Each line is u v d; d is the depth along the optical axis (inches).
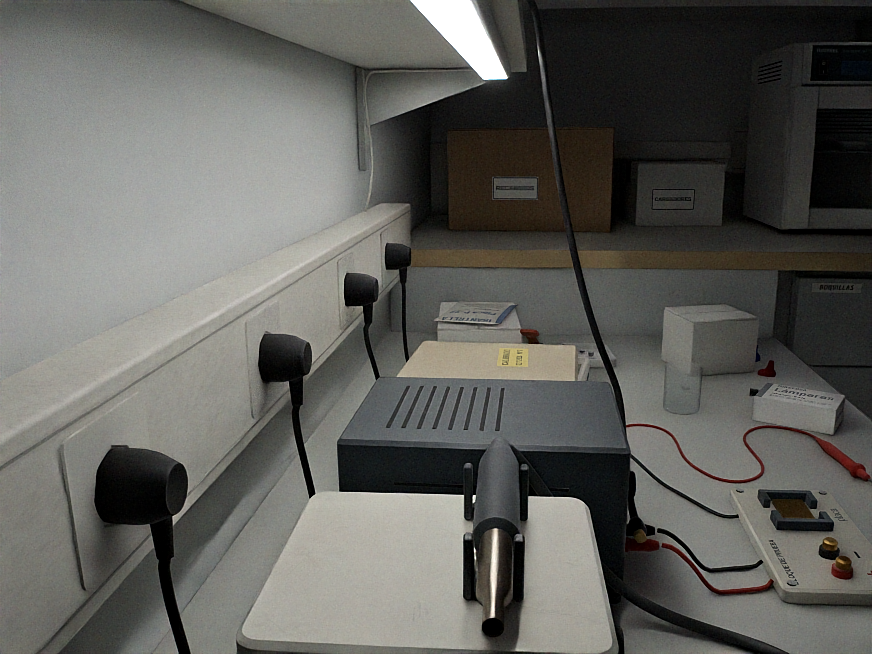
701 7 61.32
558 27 70.54
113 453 14.12
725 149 69.84
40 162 15.27
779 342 49.00
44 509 12.29
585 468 20.54
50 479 12.45
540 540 16.58
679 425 35.36
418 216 66.87
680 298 51.14
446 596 14.59
